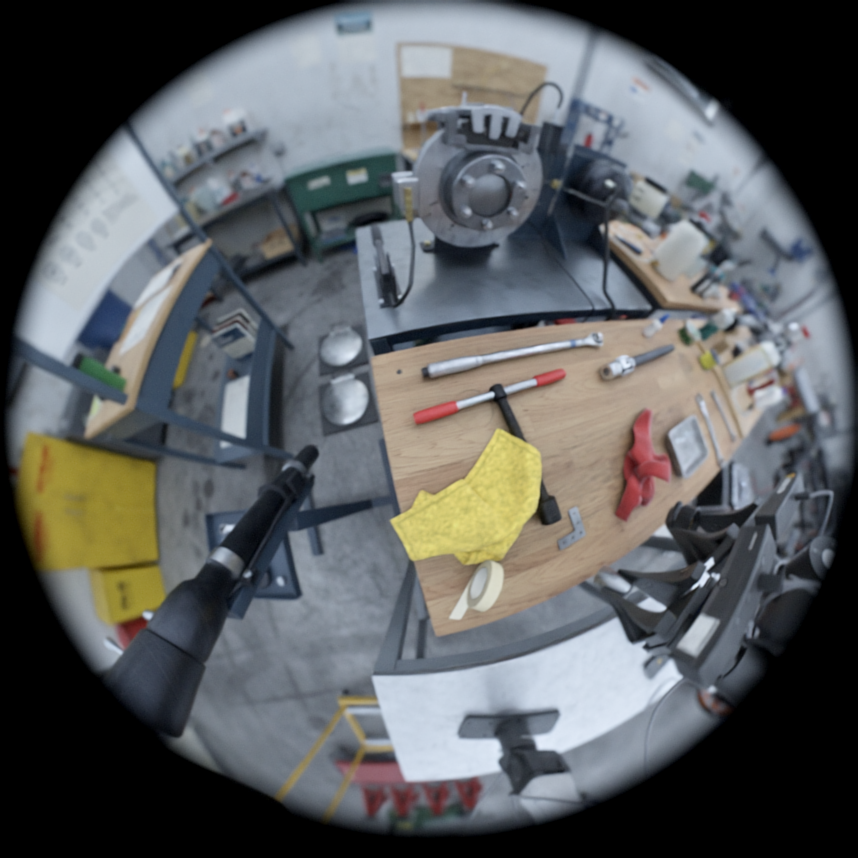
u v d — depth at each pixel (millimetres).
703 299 546
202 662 87
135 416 344
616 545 306
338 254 1885
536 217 558
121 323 727
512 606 282
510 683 211
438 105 896
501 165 260
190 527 992
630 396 412
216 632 127
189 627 101
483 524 306
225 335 905
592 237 618
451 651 833
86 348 524
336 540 1049
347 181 1159
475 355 410
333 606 915
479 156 260
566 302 505
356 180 1173
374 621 895
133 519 745
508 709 186
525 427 387
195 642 94
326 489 1142
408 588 592
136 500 822
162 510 1002
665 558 929
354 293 1650
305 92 548
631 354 454
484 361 411
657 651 80
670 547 391
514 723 161
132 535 690
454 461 367
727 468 825
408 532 323
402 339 491
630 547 302
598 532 318
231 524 482
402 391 409
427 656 821
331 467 1185
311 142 993
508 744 122
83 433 445
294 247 1587
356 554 1027
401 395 407
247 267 1604
